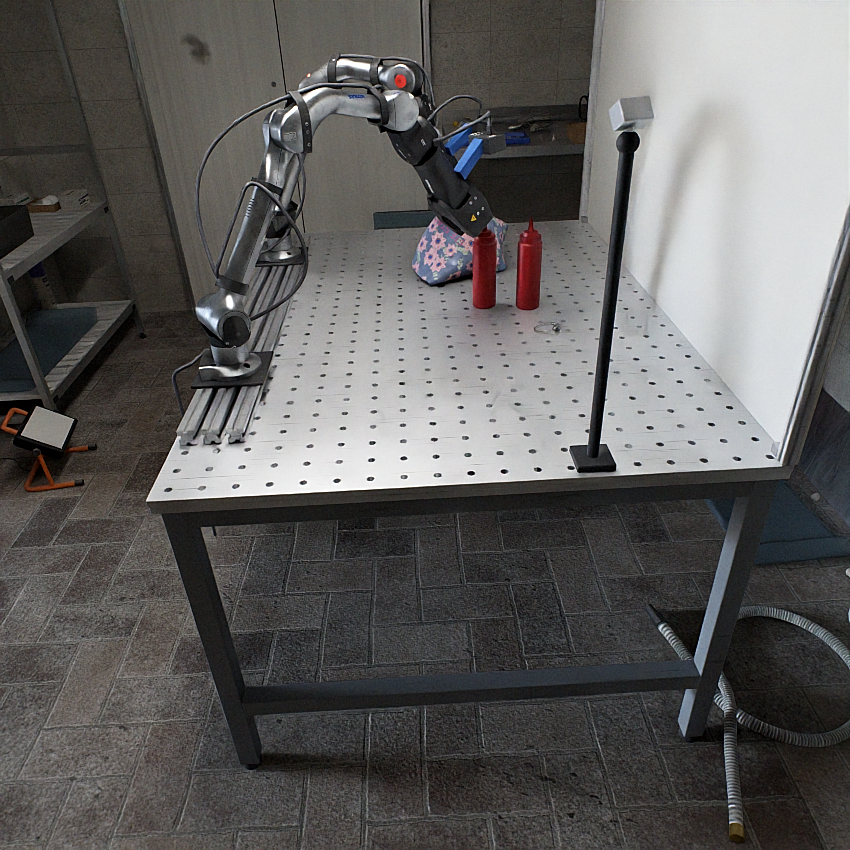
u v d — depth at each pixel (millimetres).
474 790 1373
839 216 905
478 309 1603
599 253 1907
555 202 3344
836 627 1683
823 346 943
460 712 1522
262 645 1701
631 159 826
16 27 2875
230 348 1258
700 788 1360
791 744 1431
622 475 1041
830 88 909
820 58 927
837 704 1505
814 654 1618
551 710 1518
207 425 1149
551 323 1509
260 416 1227
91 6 2845
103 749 1478
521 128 2897
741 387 1201
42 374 2378
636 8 1621
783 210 1038
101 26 2884
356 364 1386
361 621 1754
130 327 3413
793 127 1000
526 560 1920
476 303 1600
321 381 1330
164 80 2943
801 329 1007
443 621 1744
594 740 1454
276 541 2025
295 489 1040
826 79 917
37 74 2970
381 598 1819
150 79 2939
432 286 1739
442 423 1184
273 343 1426
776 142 1047
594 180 2055
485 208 1451
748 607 1716
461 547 1974
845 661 1585
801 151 983
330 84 1203
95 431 2588
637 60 1633
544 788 1371
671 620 1720
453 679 1338
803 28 962
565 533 2009
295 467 1089
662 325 1497
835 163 907
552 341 1443
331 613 1781
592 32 2961
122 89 3013
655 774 1387
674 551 1929
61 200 2815
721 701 1498
